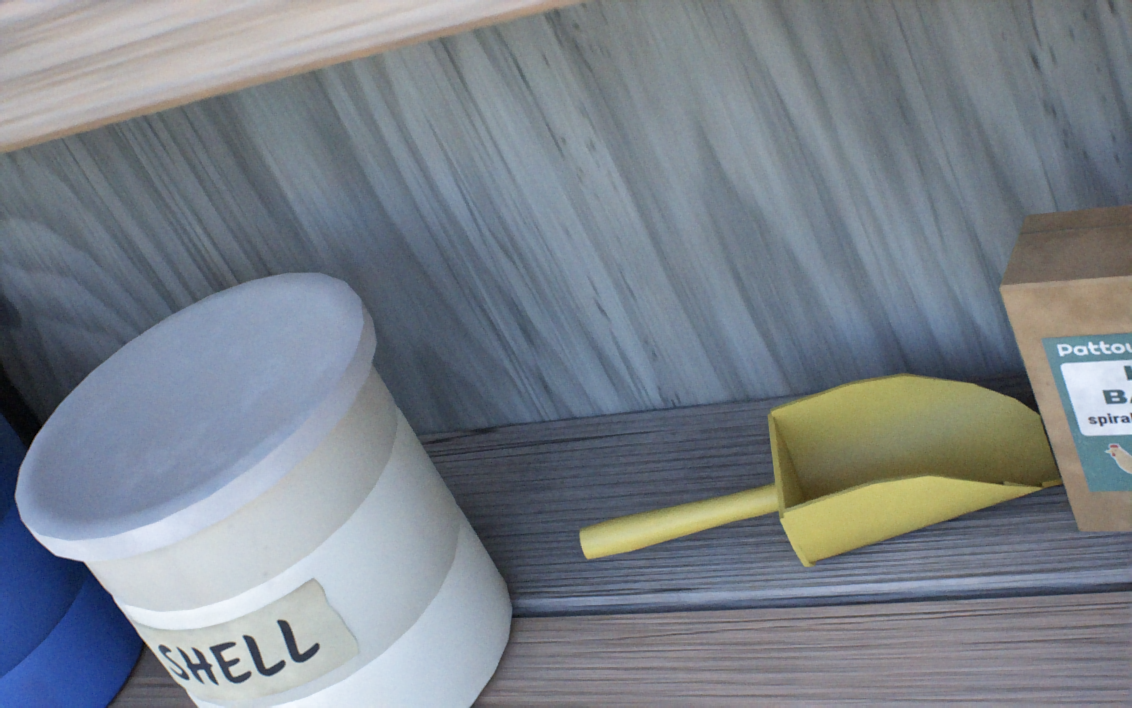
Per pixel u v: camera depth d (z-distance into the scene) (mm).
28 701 715
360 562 598
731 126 642
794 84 620
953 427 639
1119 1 554
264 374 603
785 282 683
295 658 599
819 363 705
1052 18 567
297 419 566
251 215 760
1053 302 523
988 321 661
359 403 599
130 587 589
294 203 746
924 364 687
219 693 615
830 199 648
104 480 591
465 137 689
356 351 588
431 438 810
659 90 642
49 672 718
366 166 717
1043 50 576
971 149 612
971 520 614
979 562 596
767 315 698
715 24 614
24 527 711
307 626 594
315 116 708
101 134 758
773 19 605
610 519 704
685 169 662
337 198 735
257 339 628
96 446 614
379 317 776
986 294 653
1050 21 568
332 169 725
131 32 217
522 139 680
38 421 924
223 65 216
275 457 558
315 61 211
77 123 232
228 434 580
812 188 648
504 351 763
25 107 233
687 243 687
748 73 623
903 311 672
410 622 617
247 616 587
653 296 712
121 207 786
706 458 709
